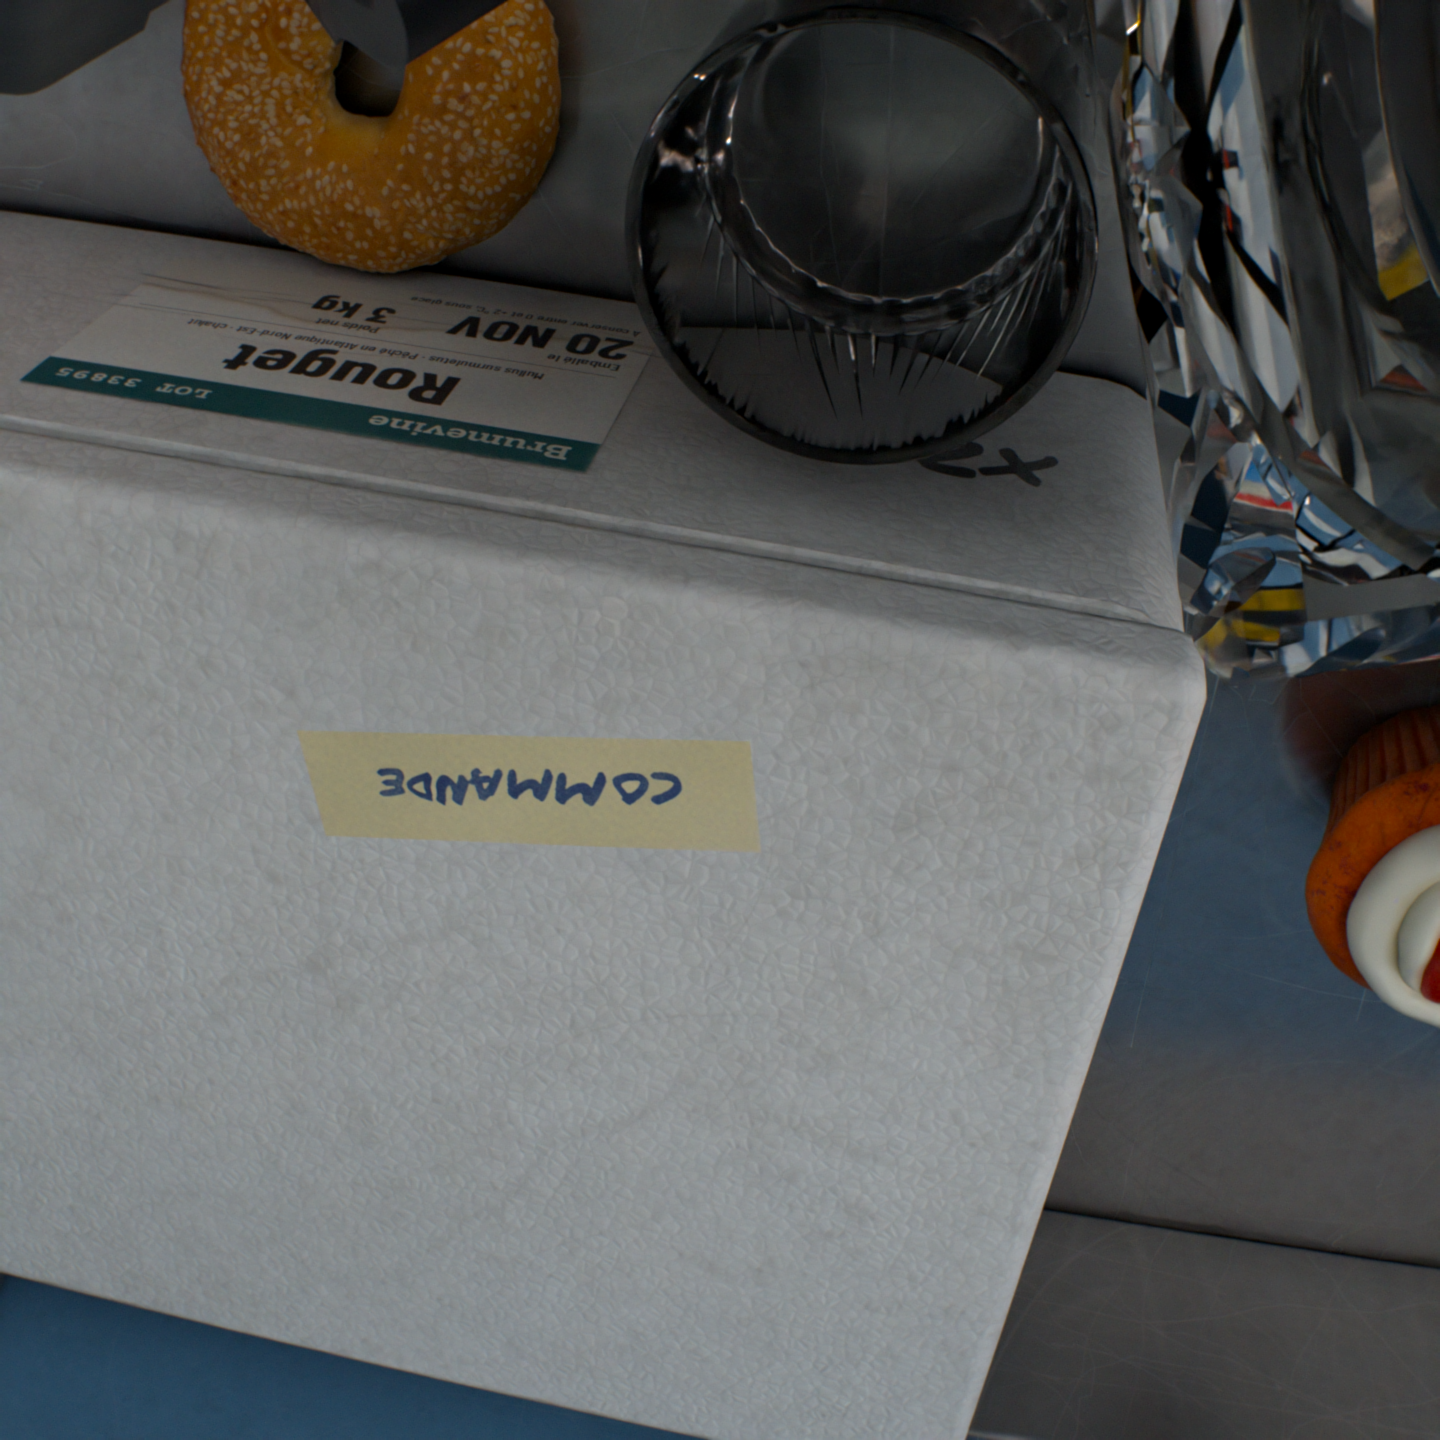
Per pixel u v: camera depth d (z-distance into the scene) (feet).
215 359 1.171
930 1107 1.174
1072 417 1.228
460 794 1.090
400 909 1.157
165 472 1.036
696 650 0.997
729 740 1.029
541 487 1.065
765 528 1.049
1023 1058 1.132
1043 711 0.978
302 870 1.153
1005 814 1.023
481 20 1.165
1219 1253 1.797
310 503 1.021
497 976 1.176
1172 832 1.537
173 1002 1.254
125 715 1.104
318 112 1.239
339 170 1.241
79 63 0.455
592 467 1.093
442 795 1.093
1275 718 1.452
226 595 1.035
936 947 1.091
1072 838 1.025
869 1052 1.154
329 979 1.209
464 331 1.247
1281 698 1.440
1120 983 1.647
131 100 1.321
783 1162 1.232
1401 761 1.357
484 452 1.093
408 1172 1.316
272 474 1.051
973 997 1.110
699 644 0.994
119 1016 1.275
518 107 1.194
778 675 0.996
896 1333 1.321
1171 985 1.637
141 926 1.214
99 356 1.159
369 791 1.102
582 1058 1.207
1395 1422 1.631
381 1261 1.389
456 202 1.230
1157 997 1.649
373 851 1.132
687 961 1.137
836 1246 1.274
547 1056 1.213
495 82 1.180
